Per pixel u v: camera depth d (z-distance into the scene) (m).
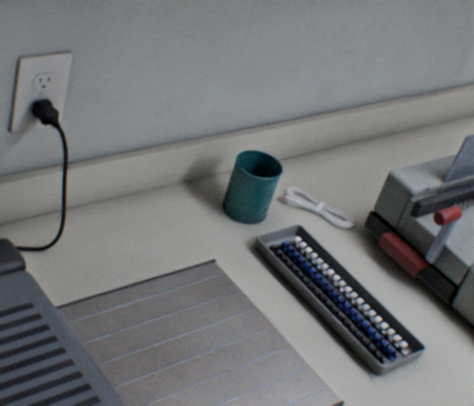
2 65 1.252
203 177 1.644
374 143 1.895
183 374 1.192
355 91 1.799
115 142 1.478
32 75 1.286
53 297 1.314
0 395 1.005
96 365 1.076
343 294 1.478
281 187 1.681
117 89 1.408
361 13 1.657
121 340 1.212
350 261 1.557
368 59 1.758
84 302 1.250
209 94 1.544
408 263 1.526
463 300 1.491
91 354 1.180
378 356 1.363
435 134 1.992
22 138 1.354
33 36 1.253
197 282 1.340
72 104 1.372
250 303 1.333
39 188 1.410
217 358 1.230
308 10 1.564
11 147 1.352
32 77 1.288
